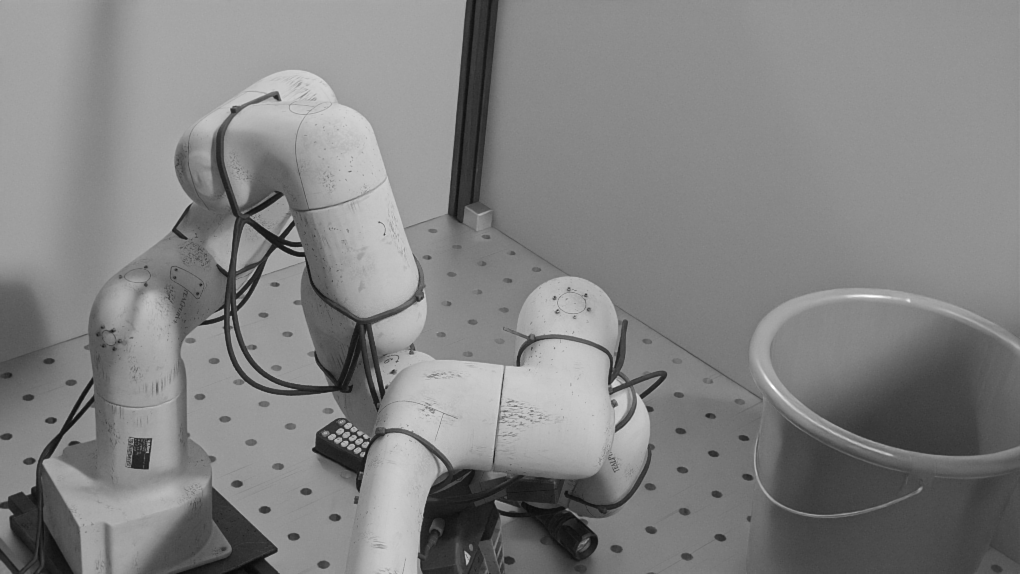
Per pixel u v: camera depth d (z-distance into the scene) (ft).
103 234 5.892
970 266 5.210
